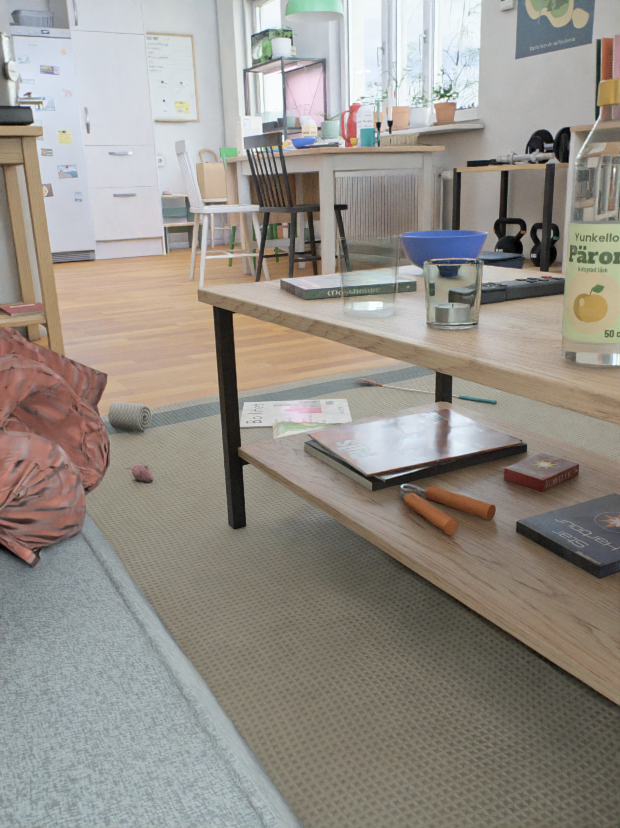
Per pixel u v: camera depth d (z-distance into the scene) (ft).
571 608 2.542
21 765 0.685
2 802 0.639
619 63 9.912
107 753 0.712
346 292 3.507
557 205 12.646
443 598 3.541
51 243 19.877
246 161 15.343
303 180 16.732
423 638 3.241
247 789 0.678
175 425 6.228
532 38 12.487
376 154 13.209
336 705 2.847
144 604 1.040
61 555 1.118
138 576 3.819
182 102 22.677
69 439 1.228
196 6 22.262
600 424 5.877
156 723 0.763
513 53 12.899
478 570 2.807
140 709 0.782
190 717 0.778
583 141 10.732
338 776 2.507
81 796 0.656
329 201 12.945
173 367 8.272
